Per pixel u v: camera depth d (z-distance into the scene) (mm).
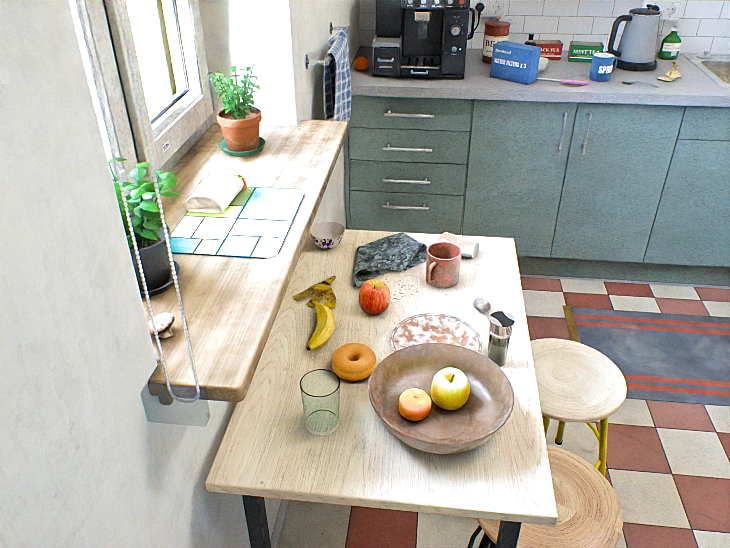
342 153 2657
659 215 2656
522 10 2816
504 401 1186
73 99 679
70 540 725
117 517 837
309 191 1408
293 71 1687
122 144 1232
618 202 2647
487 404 1220
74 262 700
